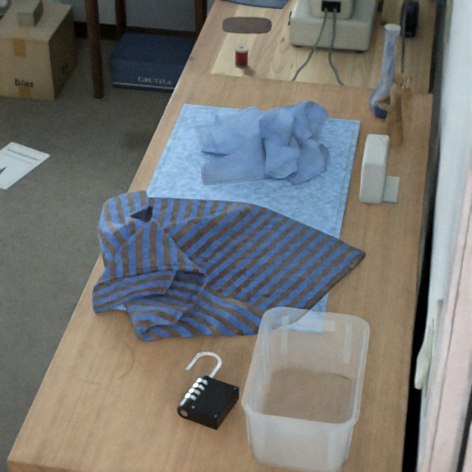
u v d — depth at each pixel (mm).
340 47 2343
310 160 1805
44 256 3018
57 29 3616
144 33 3971
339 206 1719
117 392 1407
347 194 1752
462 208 841
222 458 1320
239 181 1770
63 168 3357
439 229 1466
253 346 1474
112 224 1661
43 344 2741
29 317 2820
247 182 1771
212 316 1498
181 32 3942
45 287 2914
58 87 3693
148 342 1480
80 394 1404
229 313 1500
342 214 1703
